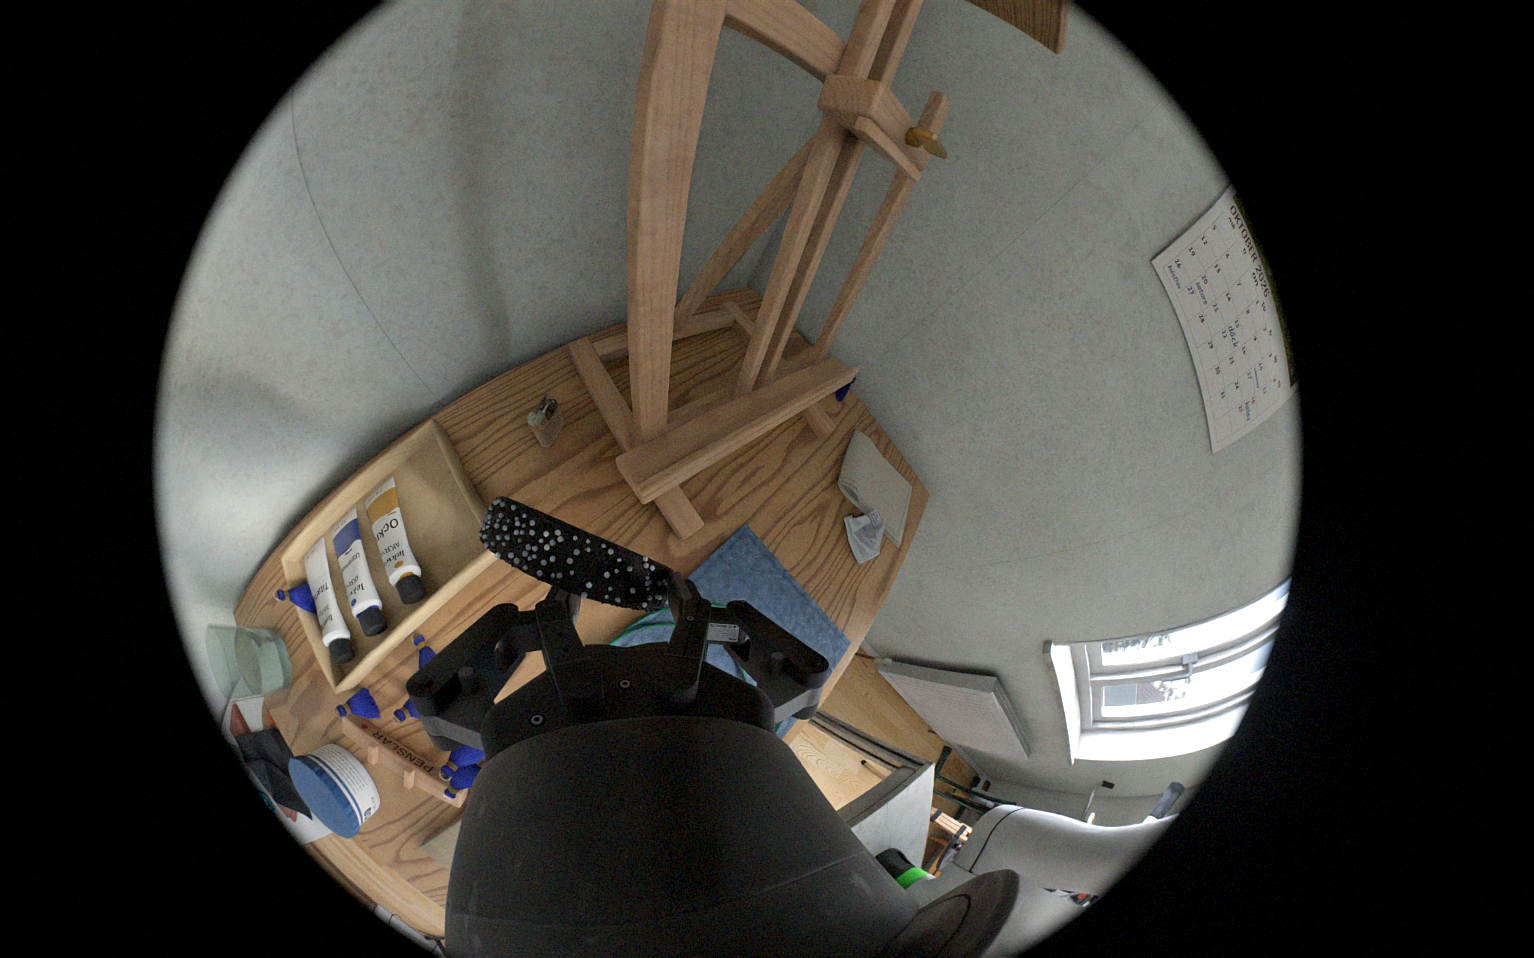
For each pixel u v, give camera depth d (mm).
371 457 190
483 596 194
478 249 156
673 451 231
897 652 910
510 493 239
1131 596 193
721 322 411
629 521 277
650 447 228
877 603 347
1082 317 175
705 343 407
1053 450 281
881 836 203
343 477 162
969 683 582
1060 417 255
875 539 345
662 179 84
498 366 281
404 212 83
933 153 87
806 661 82
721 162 235
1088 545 267
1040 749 460
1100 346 170
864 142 108
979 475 403
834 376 351
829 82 64
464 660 54
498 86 56
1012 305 243
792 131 228
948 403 391
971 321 299
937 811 448
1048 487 307
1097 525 246
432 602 153
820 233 169
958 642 630
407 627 136
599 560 124
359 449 169
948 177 203
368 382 144
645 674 72
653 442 232
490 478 235
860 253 237
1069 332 199
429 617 162
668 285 132
